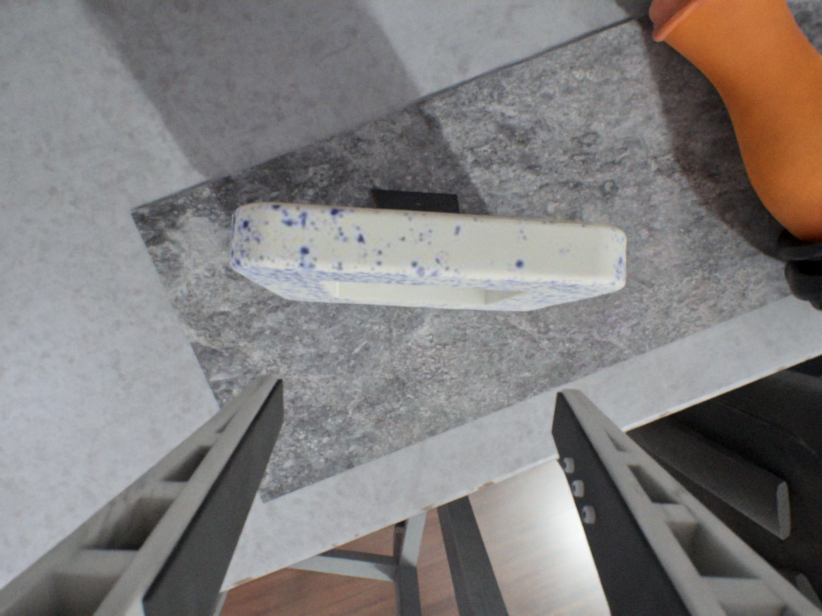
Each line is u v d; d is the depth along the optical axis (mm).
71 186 283
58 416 297
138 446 302
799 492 428
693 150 300
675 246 306
